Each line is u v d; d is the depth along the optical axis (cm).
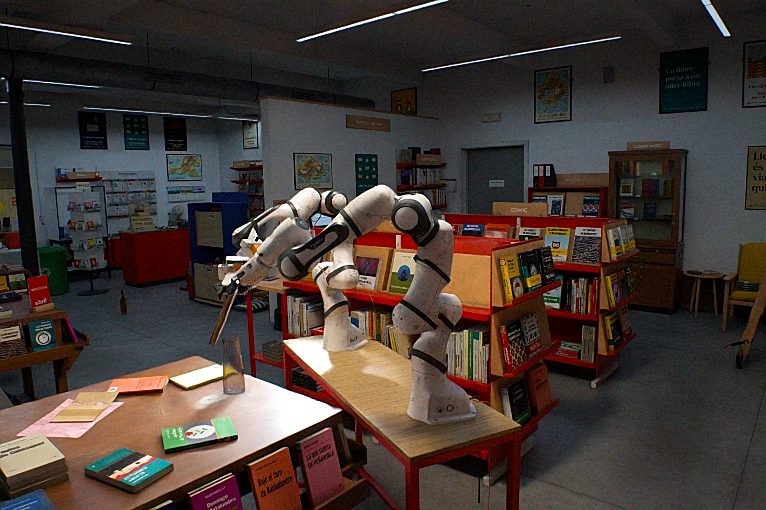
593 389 408.0
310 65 835.5
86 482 134.0
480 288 288.7
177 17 532.6
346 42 701.4
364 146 718.2
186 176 1194.3
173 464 143.5
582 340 412.9
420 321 159.6
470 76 801.6
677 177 598.1
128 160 1092.1
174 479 136.0
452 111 829.3
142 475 134.2
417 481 146.1
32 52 516.7
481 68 788.0
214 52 731.8
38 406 182.0
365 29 642.4
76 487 131.6
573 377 434.5
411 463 144.6
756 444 311.2
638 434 332.6
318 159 654.1
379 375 206.8
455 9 571.1
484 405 176.6
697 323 580.1
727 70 584.7
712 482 274.5
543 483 282.5
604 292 396.4
